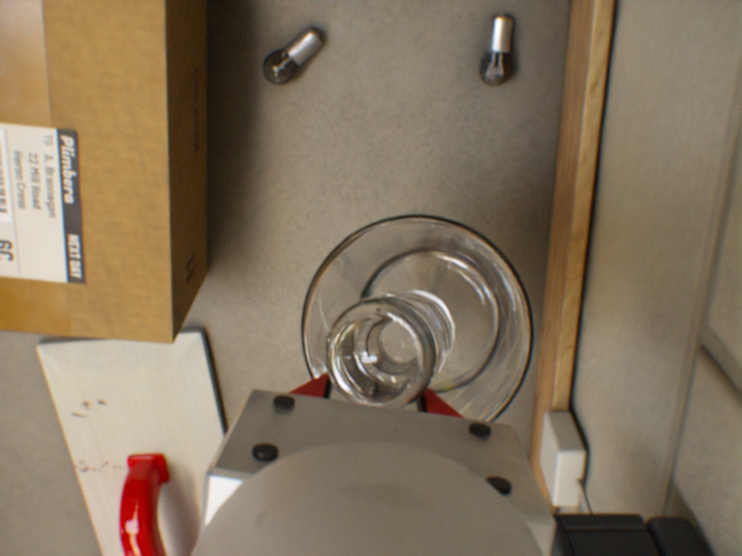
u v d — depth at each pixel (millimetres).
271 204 571
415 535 113
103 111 434
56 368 625
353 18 512
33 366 641
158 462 653
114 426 644
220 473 163
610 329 479
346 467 134
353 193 565
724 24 317
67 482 693
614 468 474
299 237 582
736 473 308
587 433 536
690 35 351
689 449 355
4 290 486
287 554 111
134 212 460
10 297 488
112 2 409
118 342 615
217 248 588
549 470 552
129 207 459
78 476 677
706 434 337
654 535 339
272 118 544
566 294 527
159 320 491
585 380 539
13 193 457
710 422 332
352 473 131
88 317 492
